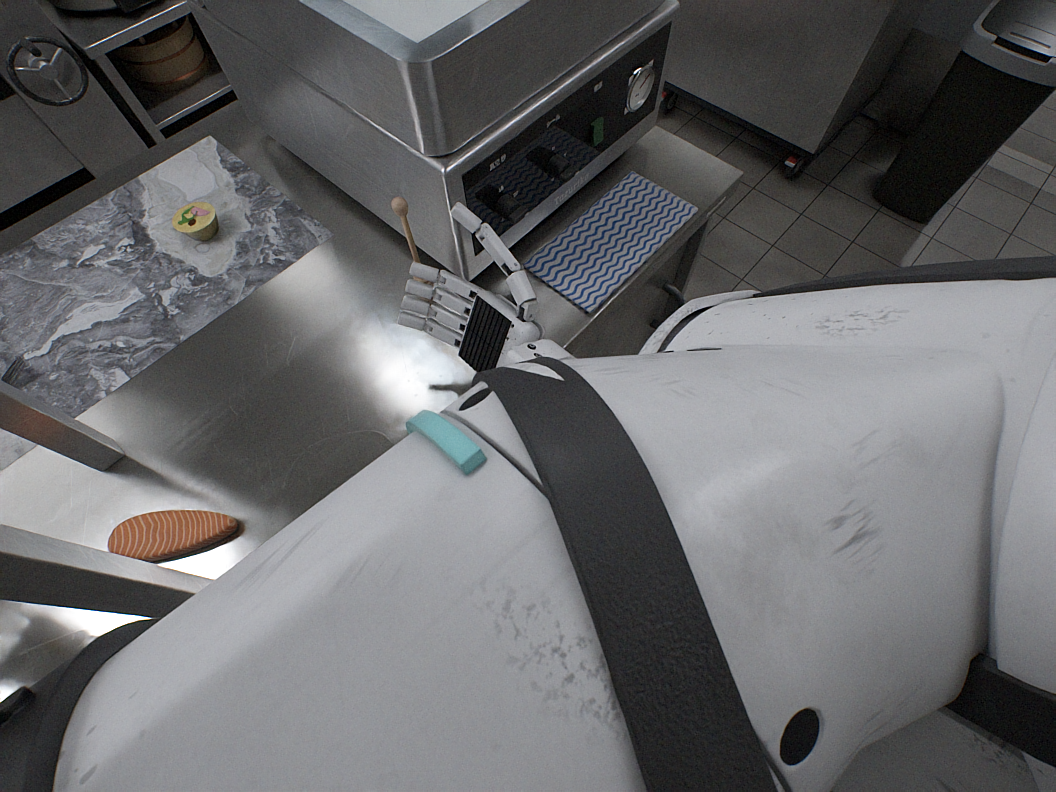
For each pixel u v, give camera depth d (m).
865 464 0.081
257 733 0.063
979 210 1.925
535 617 0.067
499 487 0.078
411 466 0.089
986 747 0.126
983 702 0.094
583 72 0.614
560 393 0.086
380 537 0.078
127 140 1.819
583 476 0.072
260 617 0.074
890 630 0.078
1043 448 0.083
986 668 0.090
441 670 0.064
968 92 1.526
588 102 0.651
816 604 0.072
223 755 0.062
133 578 0.394
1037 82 1.404
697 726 0.062
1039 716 0.086
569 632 0.066
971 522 0.087
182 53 1.998
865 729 0.081
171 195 0.806
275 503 0.586
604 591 0.066
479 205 0.610
